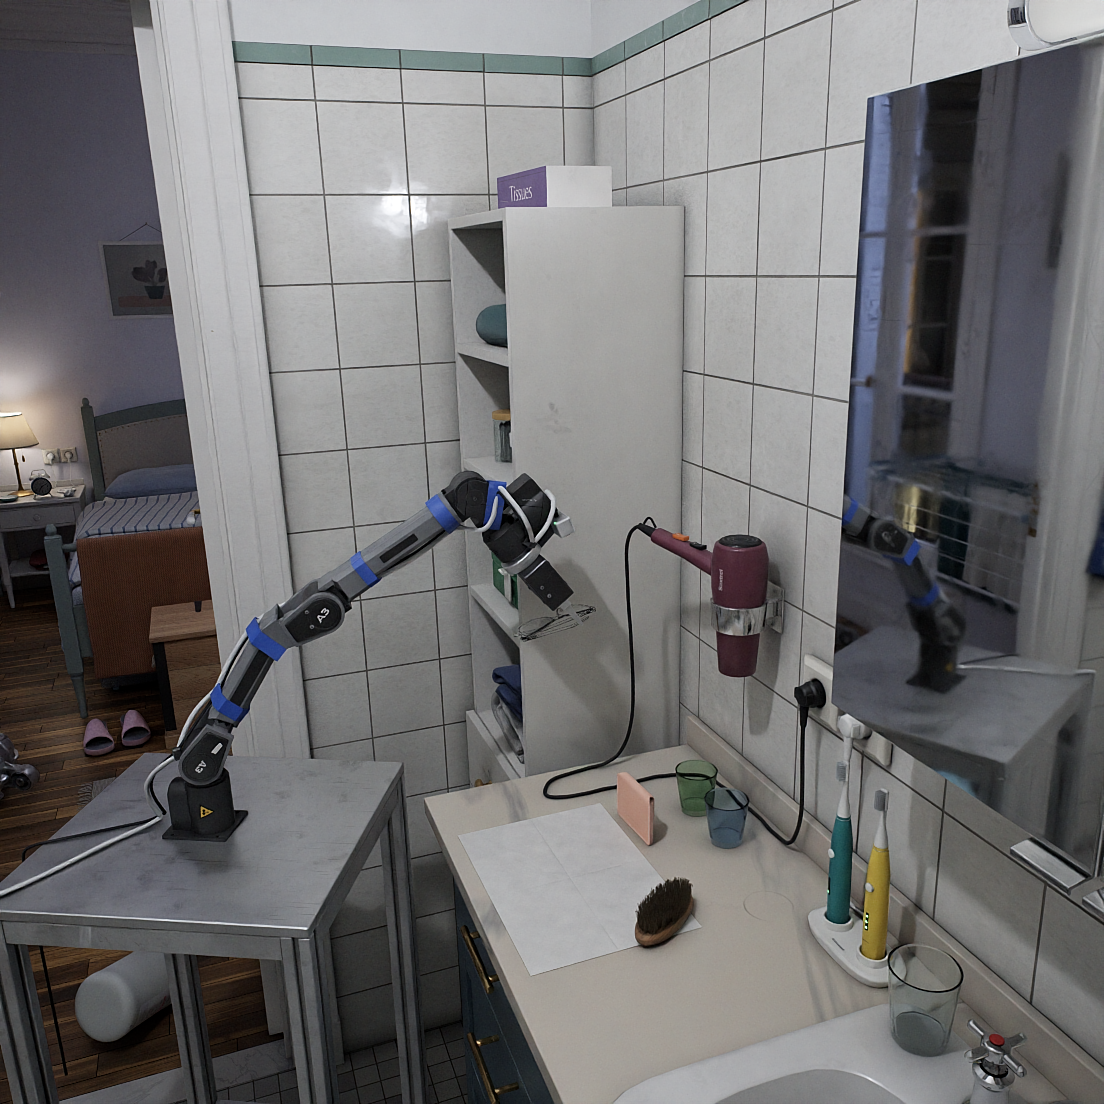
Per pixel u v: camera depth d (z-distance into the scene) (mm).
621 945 1261
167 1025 2335
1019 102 754
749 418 1472
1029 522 793
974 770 888
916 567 928
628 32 1695
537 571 1465
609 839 1492
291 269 1765
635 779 1664
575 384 1593
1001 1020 1098
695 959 1234
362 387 1861
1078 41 702
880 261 923
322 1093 1341
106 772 3525
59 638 4842
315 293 1789
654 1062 1078
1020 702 826
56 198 5204
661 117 1618
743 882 1383
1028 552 798
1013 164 766
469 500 1429
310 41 1682
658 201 1664
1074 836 790
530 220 1500
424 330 1873
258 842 1459
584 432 1621
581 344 1579
